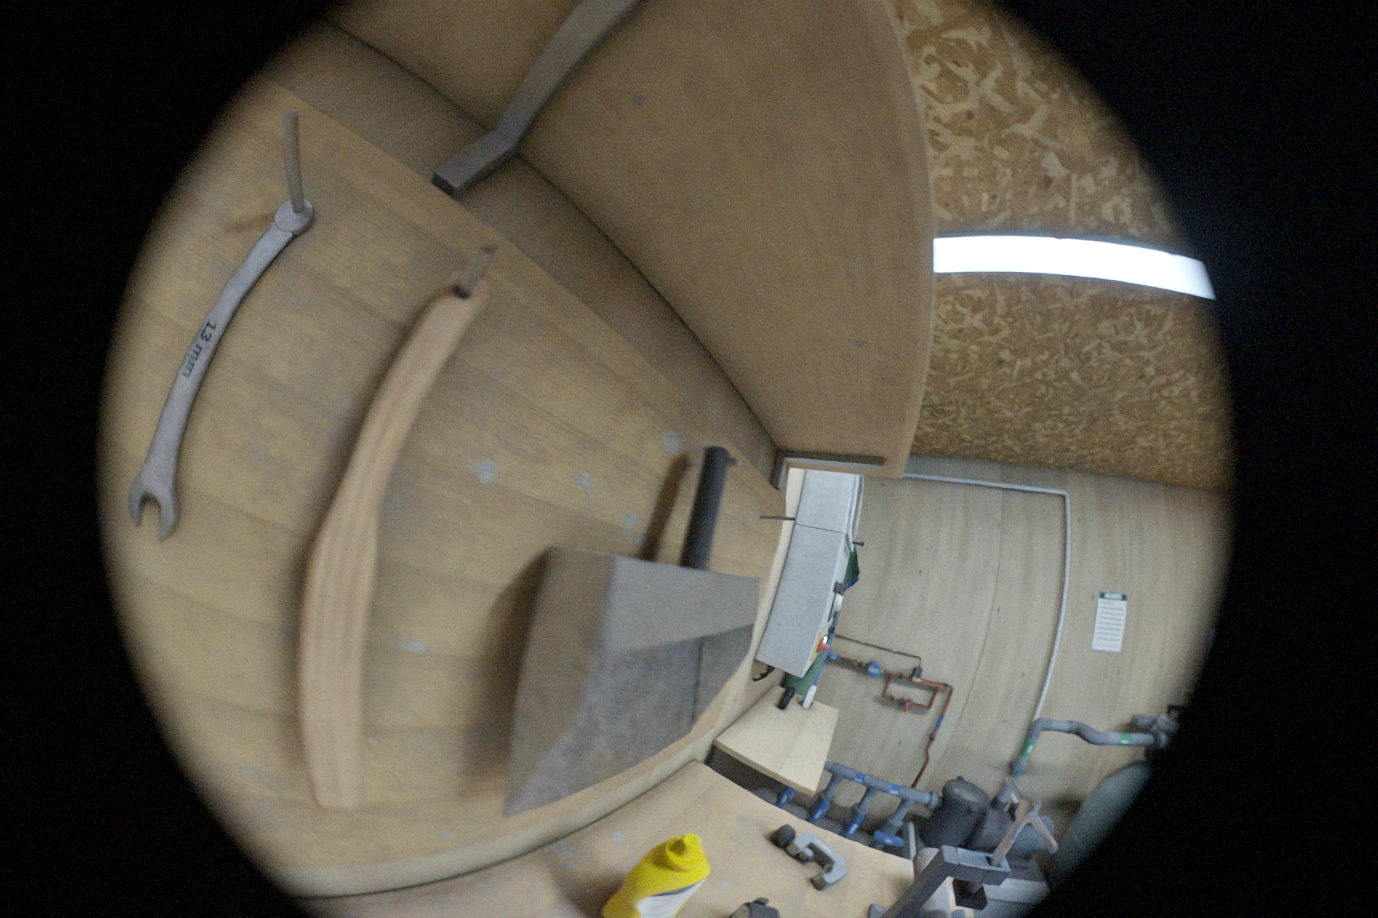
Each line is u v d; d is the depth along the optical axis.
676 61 0.061
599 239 0.195
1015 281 0.331
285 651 0.053
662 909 0.090
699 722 0.399
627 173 0.137
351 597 0.067
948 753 0.605
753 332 0.263
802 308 0.211
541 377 0.167
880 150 0.074
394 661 0.100
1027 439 0.723
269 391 0.054
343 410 0.084
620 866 0.165
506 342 0.146
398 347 0.101
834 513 0.623
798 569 0.628
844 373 0.265
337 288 0.069
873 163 0.083
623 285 0.222
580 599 0.142
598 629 0.126
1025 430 0.695
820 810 0.639
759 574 0.489
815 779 0.369
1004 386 0.614
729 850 0.210
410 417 0.092
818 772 0.392
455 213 0.103
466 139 0.095
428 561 0.122
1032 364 0.468
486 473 0.147
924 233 0.103
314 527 0.075
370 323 0.087
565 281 0.181
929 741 0.680
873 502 1.396
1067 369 0.375
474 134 0.097
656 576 0.161
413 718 0.101
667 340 0.271
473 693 0.136
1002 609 0.747
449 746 0.115
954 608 0.920
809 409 0.358
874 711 0.950
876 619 1.159
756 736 0.536
